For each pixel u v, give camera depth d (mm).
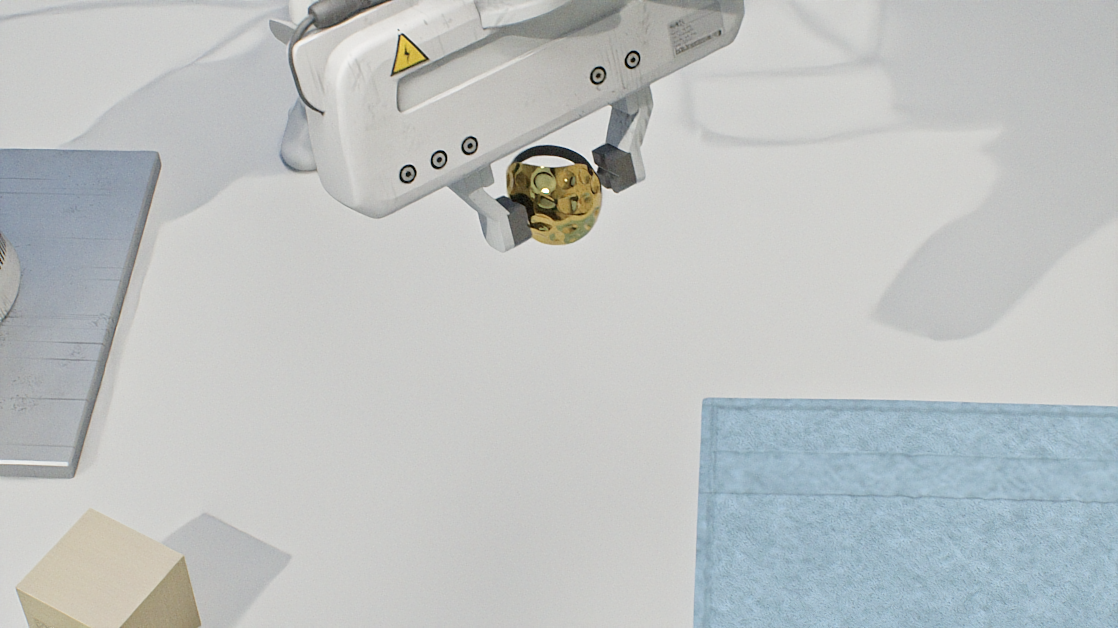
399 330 1383
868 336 1365
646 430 1320
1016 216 1431
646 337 1371
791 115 1506
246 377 1361
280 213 1459
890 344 1360
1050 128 1487
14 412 1329
